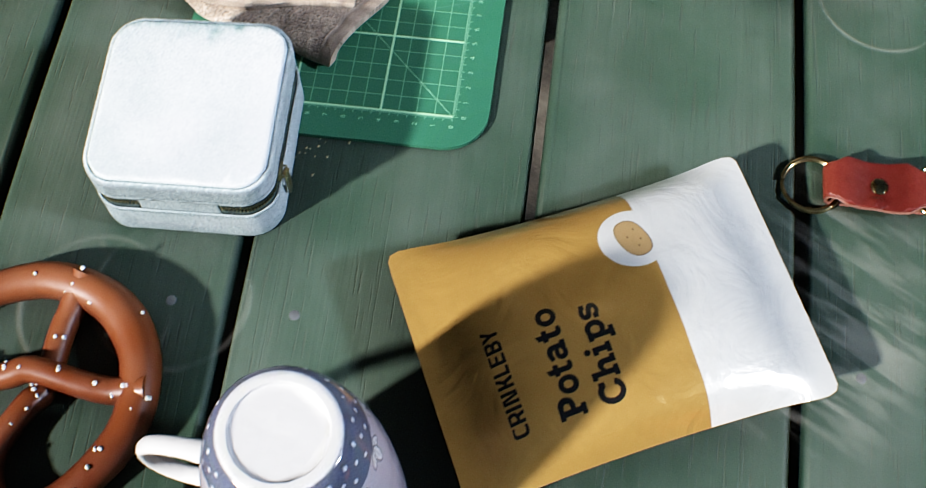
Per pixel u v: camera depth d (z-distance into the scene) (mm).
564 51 740
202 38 675
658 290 621
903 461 631
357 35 741
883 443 636
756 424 641
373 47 737
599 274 625
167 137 651
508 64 736
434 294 640
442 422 616
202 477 498
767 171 706
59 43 744
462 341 624
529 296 623
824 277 677
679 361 609
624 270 626
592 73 734
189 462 632
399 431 639
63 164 707
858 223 692
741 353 615
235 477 474
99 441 616
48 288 654
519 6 755
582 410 600
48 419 640
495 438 604
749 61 738
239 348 658
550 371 607
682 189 661
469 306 629
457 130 713
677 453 634
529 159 710
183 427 639
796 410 662
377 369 654
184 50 672
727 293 627
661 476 629
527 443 600
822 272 678
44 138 714
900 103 727
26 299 659
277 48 672
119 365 636
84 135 715
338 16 730
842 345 660
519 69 735
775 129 718
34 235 687
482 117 716
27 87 731
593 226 640
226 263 680
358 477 489
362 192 699
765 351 619
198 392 647
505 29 747
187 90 662
